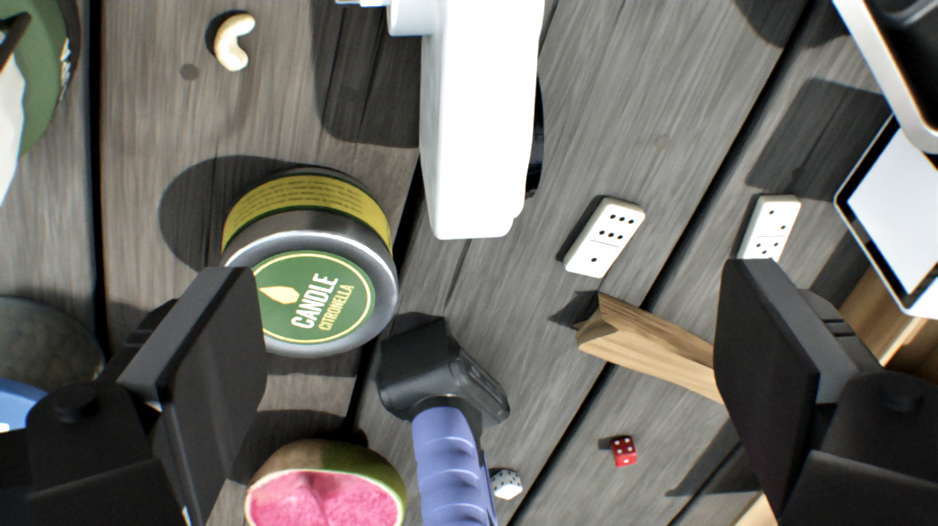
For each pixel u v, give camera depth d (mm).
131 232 379
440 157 290
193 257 397
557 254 432
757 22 346
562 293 454
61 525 57
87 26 311
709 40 350
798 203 419
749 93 373
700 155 397
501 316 460
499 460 569
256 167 365
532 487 620
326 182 361
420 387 431
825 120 391
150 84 326
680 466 616
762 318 103
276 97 341
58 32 266
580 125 374
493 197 304
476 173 295
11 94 239
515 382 506
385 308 372
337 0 270
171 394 90
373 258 349
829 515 56
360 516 497
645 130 381
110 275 397
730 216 430
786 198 420
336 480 479
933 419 75
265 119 347
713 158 399
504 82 269
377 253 349
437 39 273
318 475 486
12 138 235
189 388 95
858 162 411
